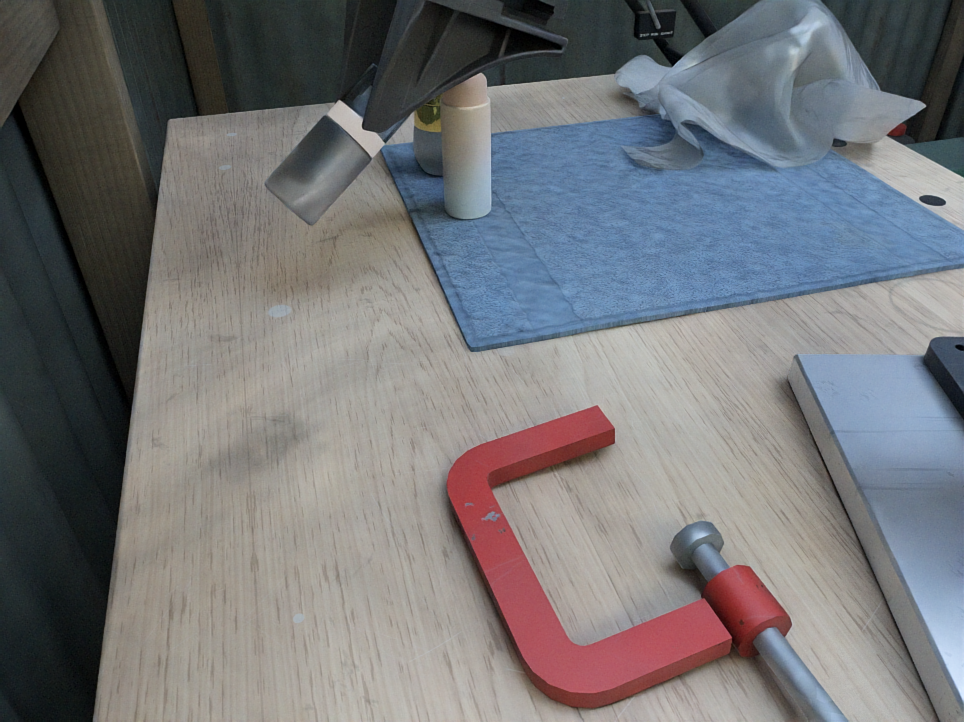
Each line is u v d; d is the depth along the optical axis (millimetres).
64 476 574
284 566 328
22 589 450
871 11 2393
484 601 313
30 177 601
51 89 577
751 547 333
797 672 268
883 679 284
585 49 2218
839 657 292
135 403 414
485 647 297
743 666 289
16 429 481
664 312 468
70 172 614
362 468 373
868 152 669
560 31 2169
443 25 410
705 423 396
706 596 297
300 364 439
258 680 287
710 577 304
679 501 354
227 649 297
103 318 692
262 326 469
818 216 567
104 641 301
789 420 397
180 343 456
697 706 277
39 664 468
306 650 296
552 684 273
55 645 484
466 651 295
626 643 283
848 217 565
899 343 449
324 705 279
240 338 460
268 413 406
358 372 433
